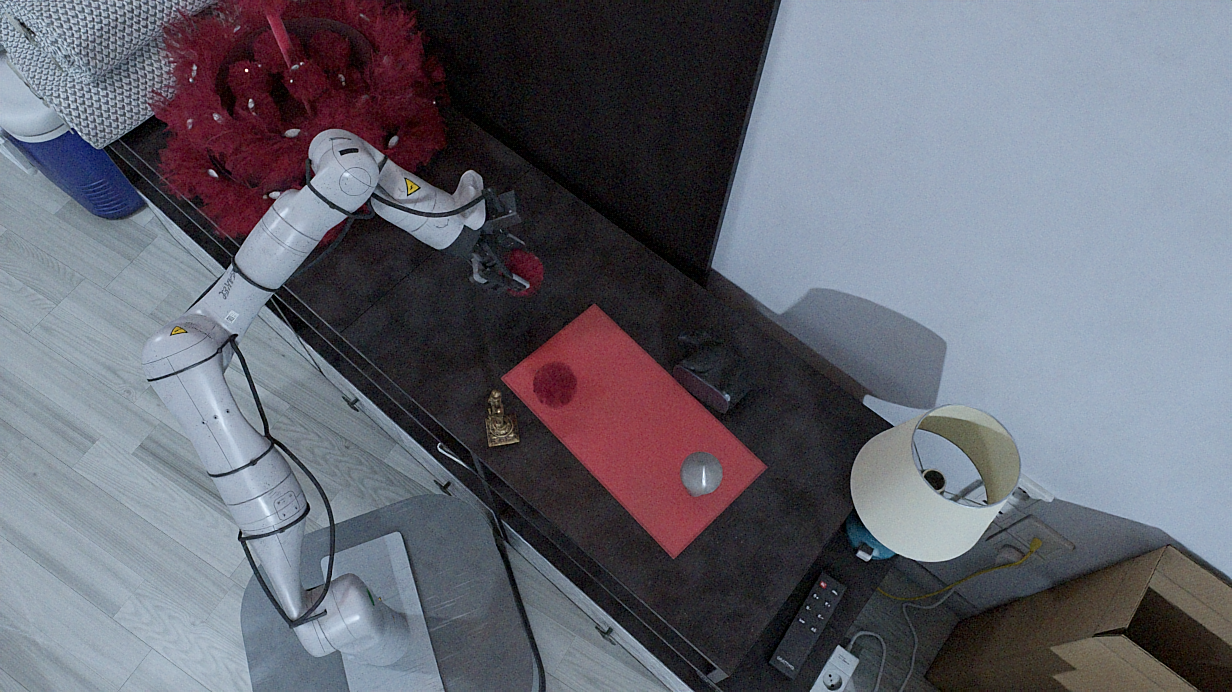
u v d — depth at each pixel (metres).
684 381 1.263
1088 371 1.019
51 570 1.750
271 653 1.408
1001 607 1.554
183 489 1.839
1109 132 0.783
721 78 1.070
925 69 0.875
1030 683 1.360
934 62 0.861
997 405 1.188
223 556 1.773
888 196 1.044
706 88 1.103
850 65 0.940
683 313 1.344
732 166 1.181
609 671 1.687
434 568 1.481
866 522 1.116
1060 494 1.232
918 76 0.887
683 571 1.153
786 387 1.287
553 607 1.742
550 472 1.215
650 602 1.133
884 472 1.061
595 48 1.207
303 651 1.411
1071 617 1.229
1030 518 1.316
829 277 1.248
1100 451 1.106
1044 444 1.176
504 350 1.305
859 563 1.303
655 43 1.110
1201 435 0.966
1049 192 0.877
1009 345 1.083
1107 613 1.128
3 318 2.024
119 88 1.408
